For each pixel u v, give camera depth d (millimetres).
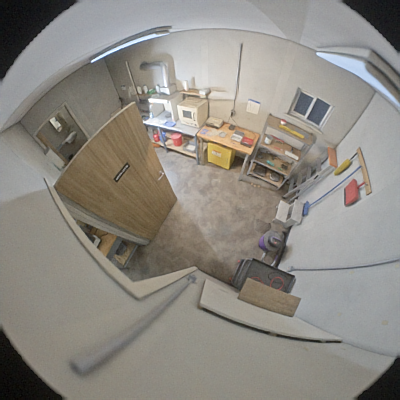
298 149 2084
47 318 60
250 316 589
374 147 703
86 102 1975
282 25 219
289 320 732
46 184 495
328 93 1020
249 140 2156
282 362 210
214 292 863
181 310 415
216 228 2527
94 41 176
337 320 528
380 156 617
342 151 1372
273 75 1256
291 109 1611
